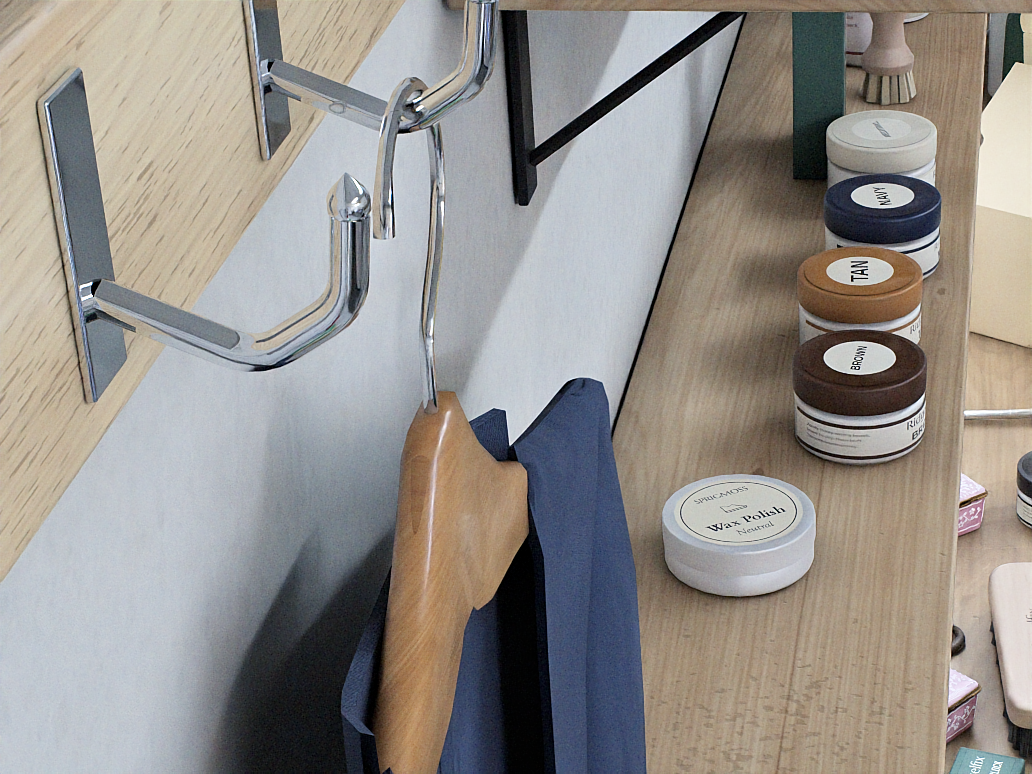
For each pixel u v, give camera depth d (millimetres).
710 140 1476
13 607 454
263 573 611
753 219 1368
